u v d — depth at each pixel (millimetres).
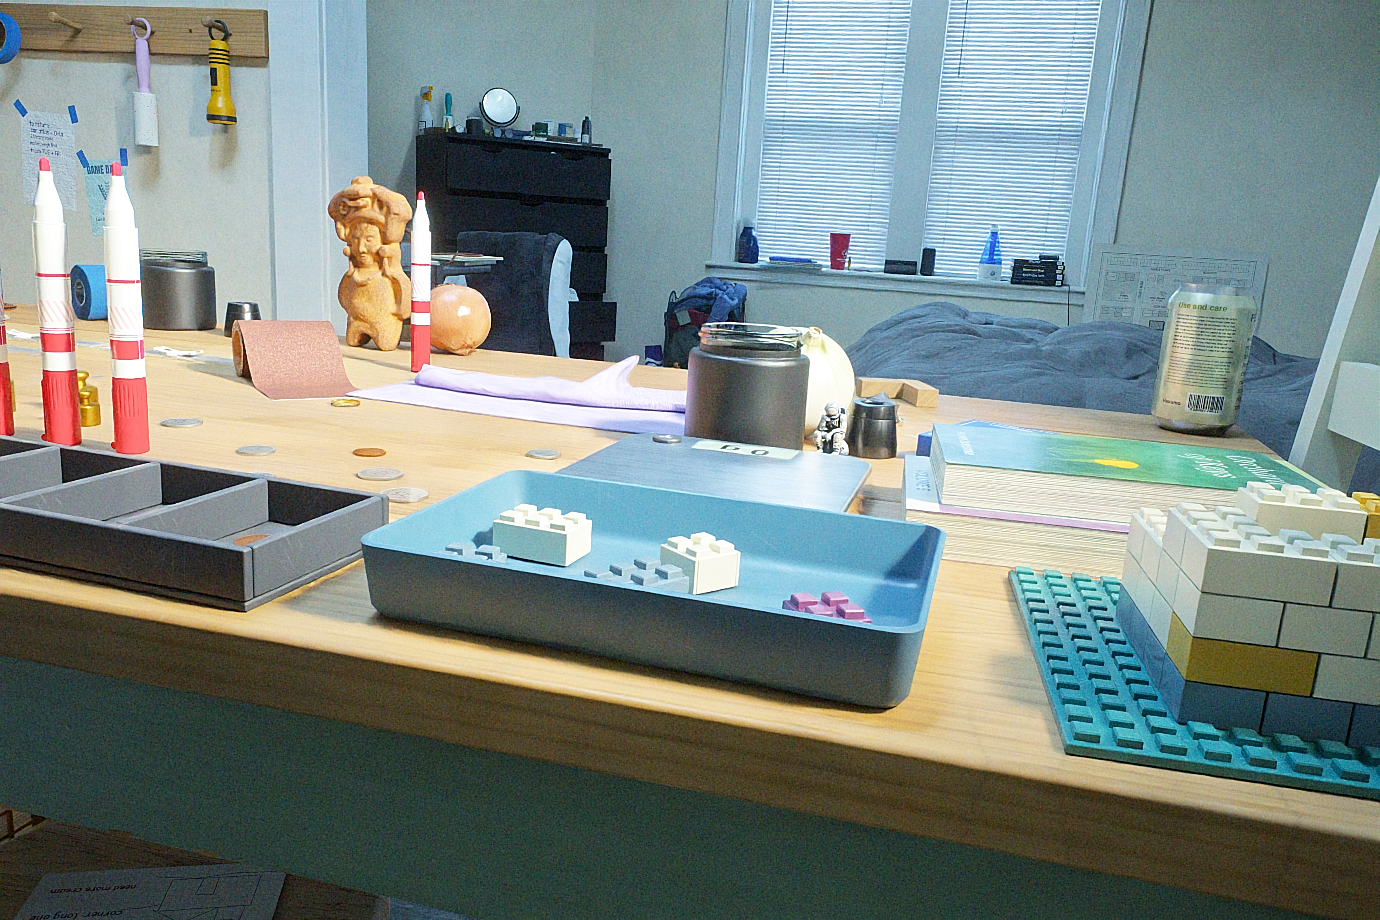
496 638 370
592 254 5066
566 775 392
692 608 338
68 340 593
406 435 686
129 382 583
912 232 5248
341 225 1072
